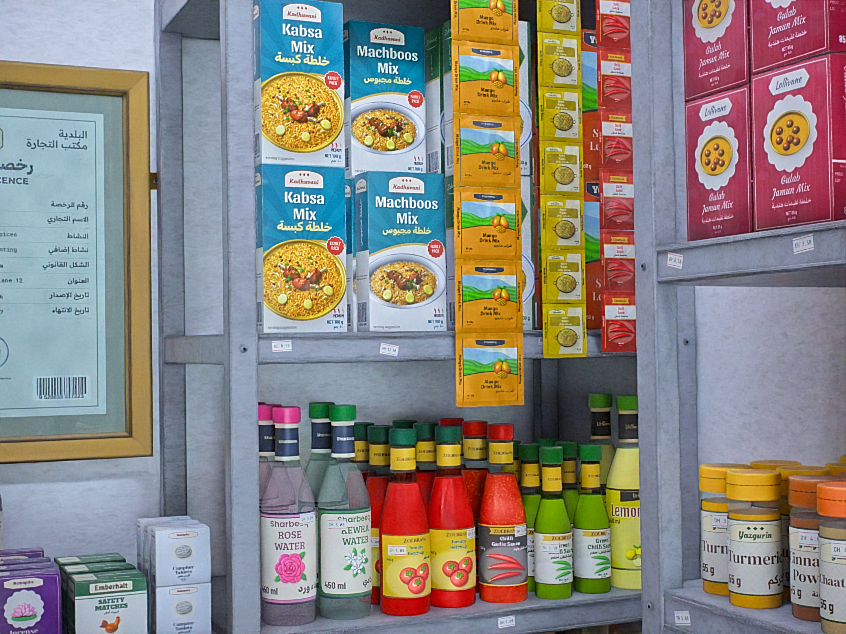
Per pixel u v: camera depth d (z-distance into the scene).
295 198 1.355
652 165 1.090
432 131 1.506
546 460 1.484
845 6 0.911
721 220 1.044
